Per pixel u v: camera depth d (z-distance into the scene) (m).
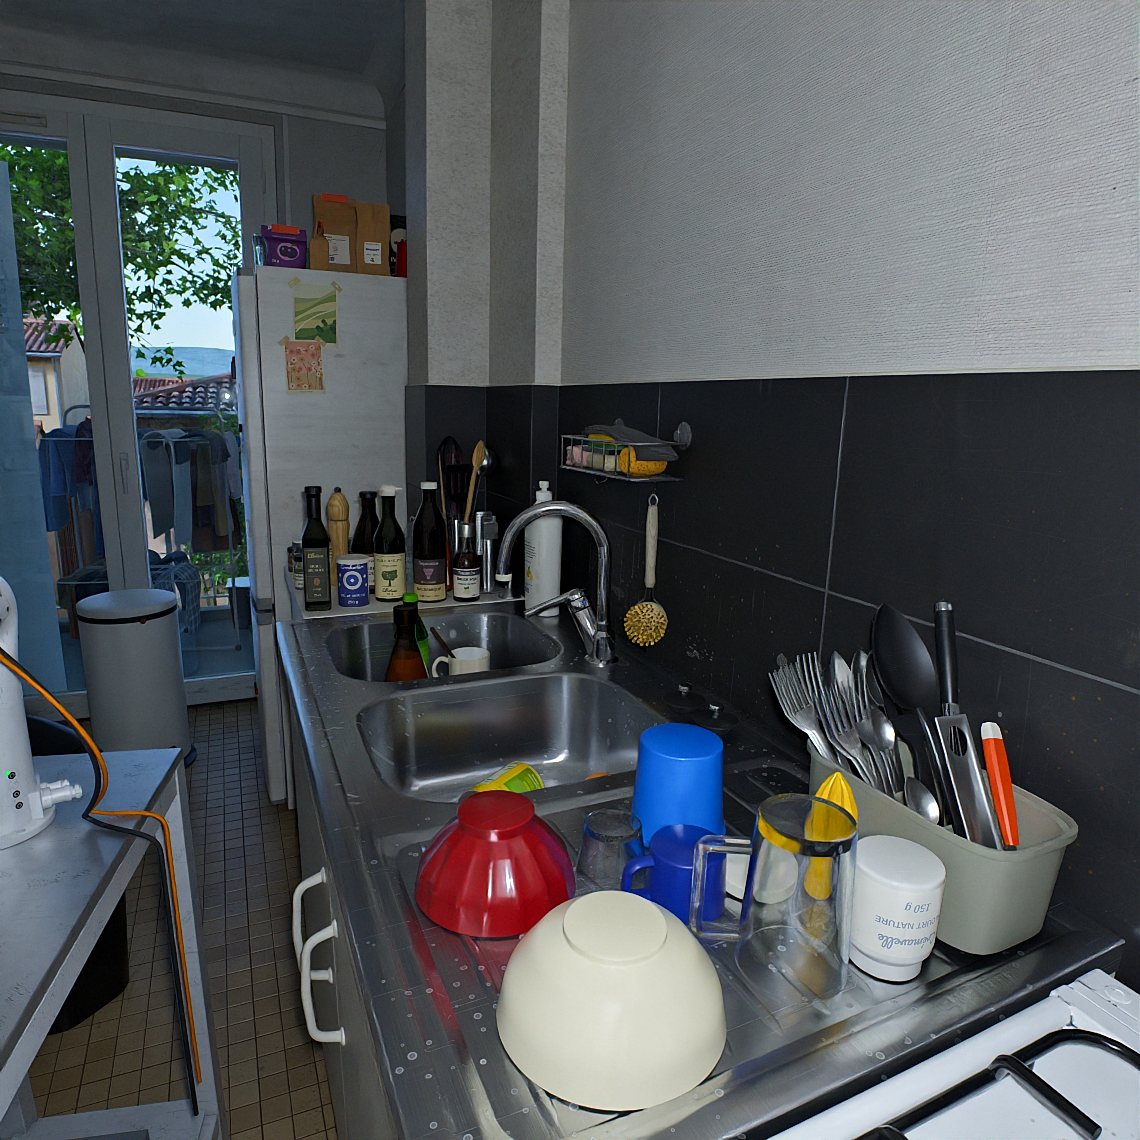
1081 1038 0.490
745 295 0.997
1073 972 0.560
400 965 0.553
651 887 0.626
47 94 2.456
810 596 0.910
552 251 1.491
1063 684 0.630
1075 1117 0.412
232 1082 1.370
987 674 0.697
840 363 0.852
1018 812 0.632
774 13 0.903
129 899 1.873
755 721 1.007
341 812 0.755
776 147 0.920
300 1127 1.287
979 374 0.683
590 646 1.223
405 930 0.591
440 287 1.703
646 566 1.161
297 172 2.829
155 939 1.738
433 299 1.703
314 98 2.793
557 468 1.582
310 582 1.458
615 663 1.223
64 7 2.257
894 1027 0.500
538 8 1.394
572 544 1.538
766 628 0.991
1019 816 0.631
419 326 1.778
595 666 1.215
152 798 0.926
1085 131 0.587
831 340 0.862
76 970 0.693
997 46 0.648
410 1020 0.499
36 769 0.982
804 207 0.884
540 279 1.493
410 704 1.090
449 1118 0.431
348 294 2.046
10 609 0.812
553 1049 0.454
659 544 1.225
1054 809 0.602
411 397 1.857
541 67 1.406
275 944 1.739
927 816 0.609
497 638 1.520
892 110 0.758
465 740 1.135
